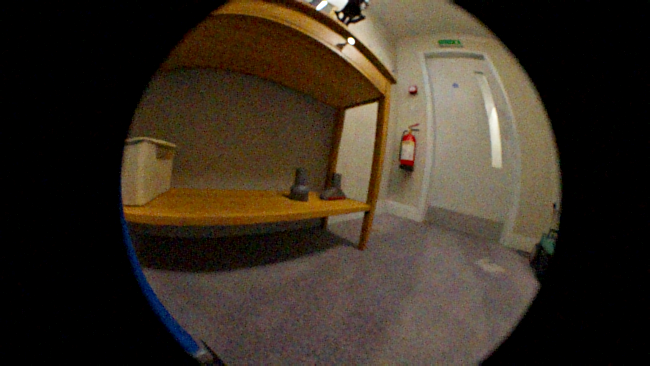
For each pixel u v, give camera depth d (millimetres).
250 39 138
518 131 316
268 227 540
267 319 163
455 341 79
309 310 218
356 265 425
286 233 577
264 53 217
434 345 97
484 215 706
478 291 203
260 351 83
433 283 313
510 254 321
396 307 239
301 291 272
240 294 196
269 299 218
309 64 303
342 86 428
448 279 317
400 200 1251
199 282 154
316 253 466
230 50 146
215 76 227
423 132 1063
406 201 1207
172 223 99
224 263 268
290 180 596
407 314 210
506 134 469
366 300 268
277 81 389
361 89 431
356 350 126
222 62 181
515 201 423
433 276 351
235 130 378
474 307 149
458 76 694
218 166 362
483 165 715
